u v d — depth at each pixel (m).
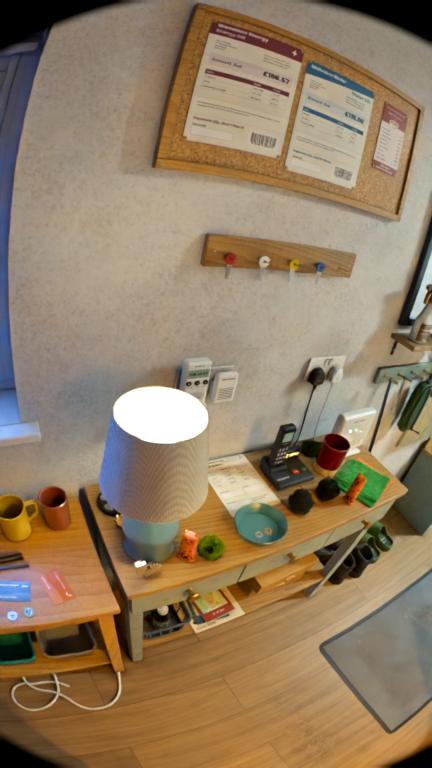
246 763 0.796
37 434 0.737
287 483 1.037
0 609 0.599
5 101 0.445
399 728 0.902
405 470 2.052
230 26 0.408
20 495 0.865
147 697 1.019
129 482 0.578
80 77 0.402
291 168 0.671
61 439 0.832
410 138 0.726
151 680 1.091
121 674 1.086
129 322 0.749
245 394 1.026
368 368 1.232
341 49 0.513
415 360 1.365
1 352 0.778
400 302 1.113
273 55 0.480
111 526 0.833
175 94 0.480
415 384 1.478
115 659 0.964
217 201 0.673
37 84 0.376
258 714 1.011
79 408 0.809
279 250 0.787
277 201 0.727
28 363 0.689
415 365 1.351
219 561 0.808
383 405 1.303
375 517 1.149
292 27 0.448
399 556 1.801
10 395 0.821
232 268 0.783
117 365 0.794
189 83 0.477
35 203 0.520
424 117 0.710
